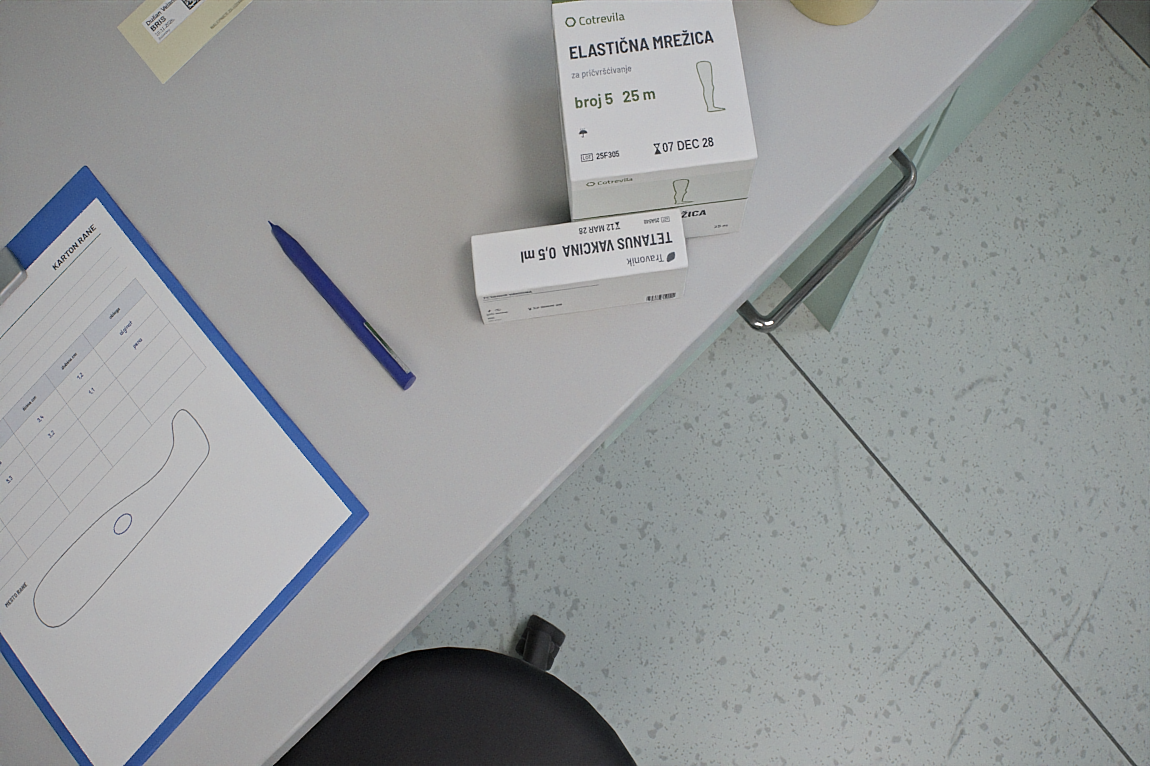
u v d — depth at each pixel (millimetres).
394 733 881
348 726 882
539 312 766
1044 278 1583
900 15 841
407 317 776
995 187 1622
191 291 781
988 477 1505
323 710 716
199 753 695
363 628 718
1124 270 1586
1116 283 1581
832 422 1526
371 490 743
